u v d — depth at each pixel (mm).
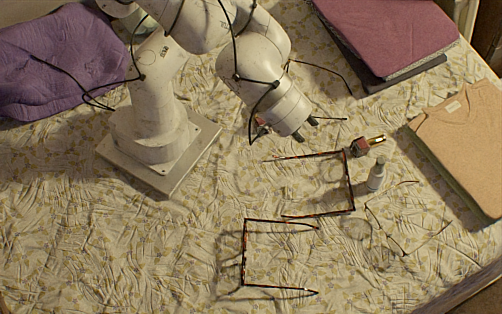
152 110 1529
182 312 1534
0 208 1628
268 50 1254
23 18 1766
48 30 1750
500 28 2023
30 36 1728
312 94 1780
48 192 1648
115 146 1679
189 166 1667
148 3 1226
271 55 1256
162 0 1218
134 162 1668
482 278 1758
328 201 1656
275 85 1245
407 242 1615
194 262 1585
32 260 1576
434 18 1786
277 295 1557
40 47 1746
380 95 1784
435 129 1707
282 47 1269
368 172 1689
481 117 1728
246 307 1545
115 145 1680
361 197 1661
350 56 1809
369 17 1790
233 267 1583
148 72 1446
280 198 1657
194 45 1235
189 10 1221
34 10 1766
